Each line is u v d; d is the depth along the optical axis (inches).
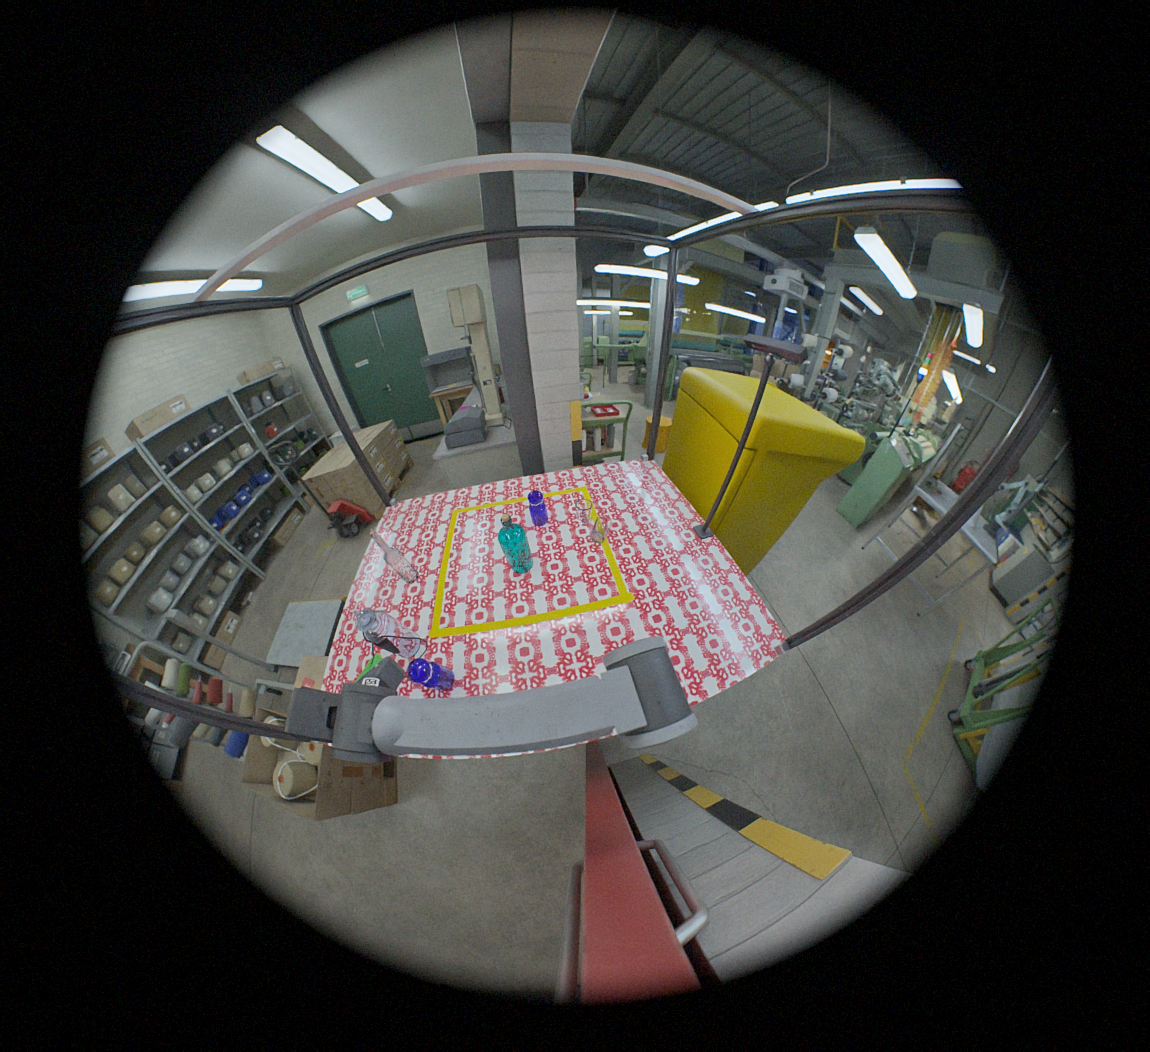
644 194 118.54
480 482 59.56
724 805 9.29
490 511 35.83
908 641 31.85
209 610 28.64
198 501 30.40
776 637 19.06
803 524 75.06
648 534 31.35
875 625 40.00
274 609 48.78
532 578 26.95
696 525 31.56
